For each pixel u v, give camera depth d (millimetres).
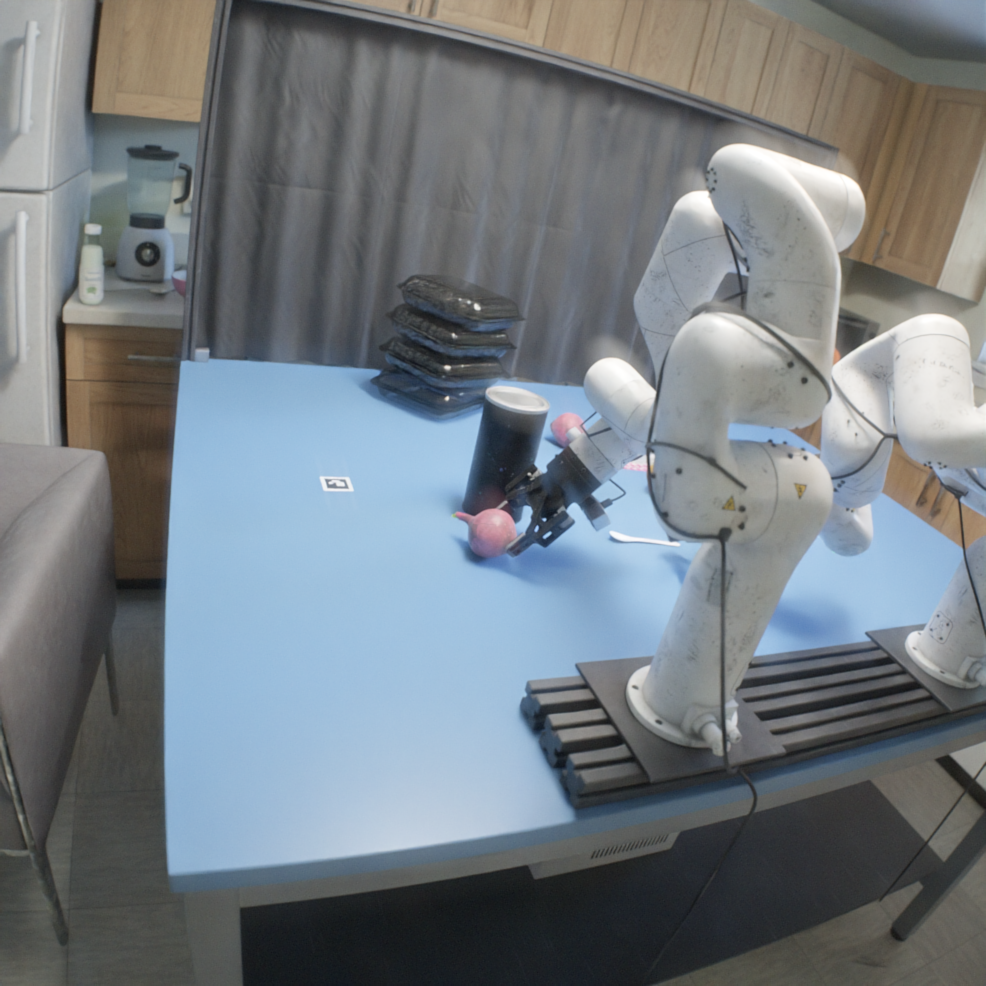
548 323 1871
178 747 654
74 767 1555
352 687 784
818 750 812
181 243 2205
